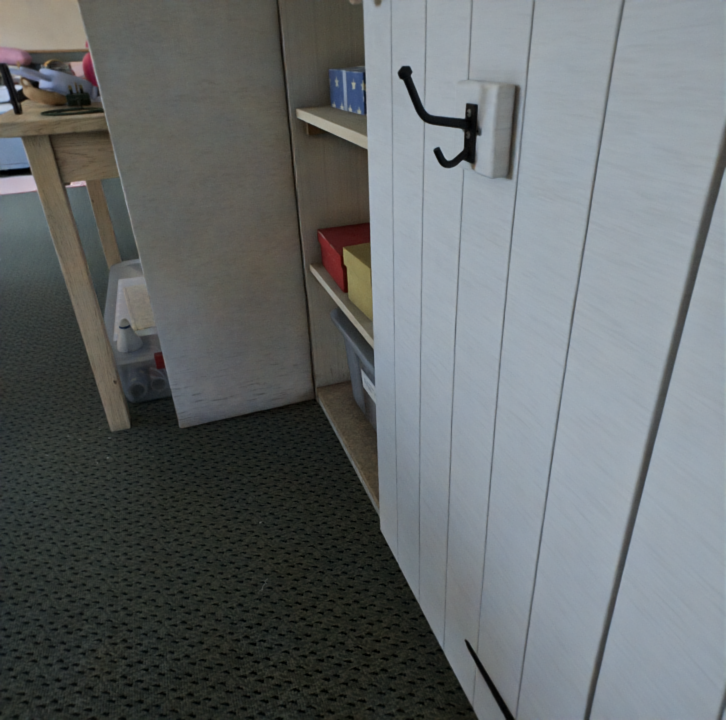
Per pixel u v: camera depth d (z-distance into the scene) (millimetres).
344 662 934
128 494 1304
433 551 854
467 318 606
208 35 1147
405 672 916
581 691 540
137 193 1231
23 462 1423
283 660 942
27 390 1720
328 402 1497
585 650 520
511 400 554
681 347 353
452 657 867
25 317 2184
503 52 464
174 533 1194
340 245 1242
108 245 2203
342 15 1188
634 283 379
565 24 394
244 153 1263
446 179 593
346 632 980
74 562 1141
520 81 451
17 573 1125
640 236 366
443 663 926
